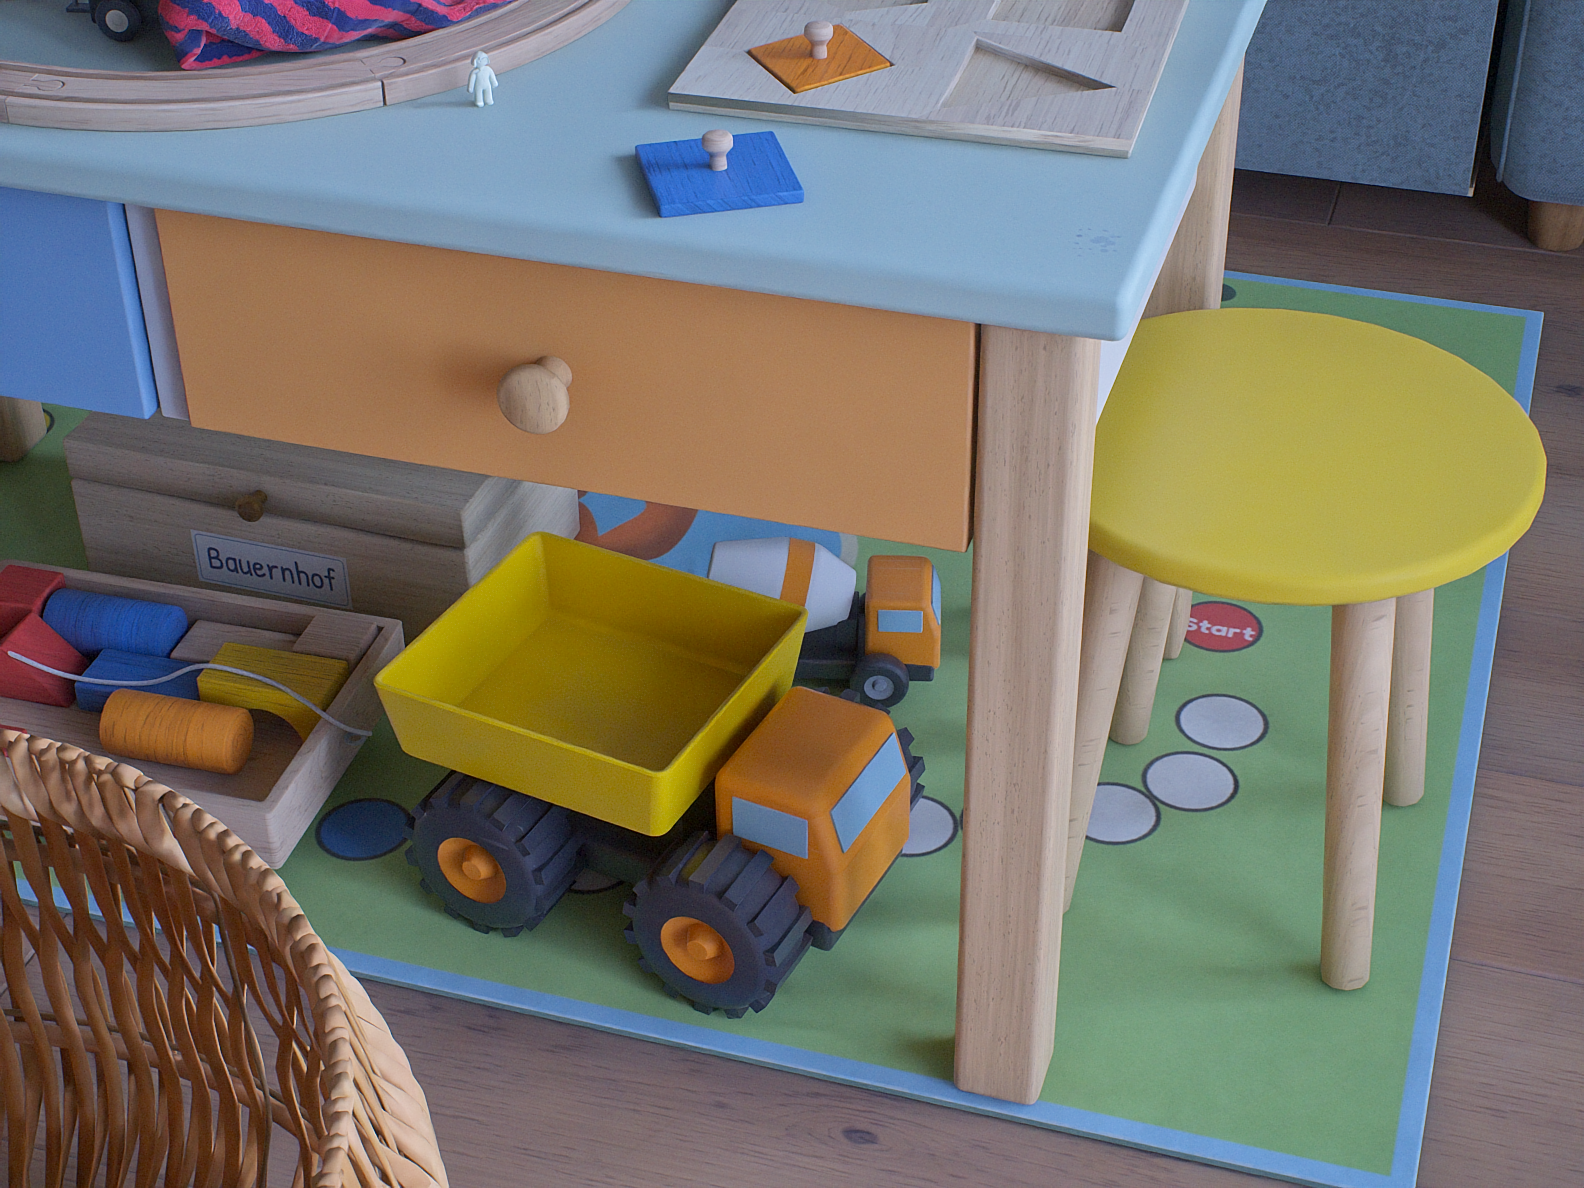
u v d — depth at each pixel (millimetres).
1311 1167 1263
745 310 1082
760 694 1378
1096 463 1272
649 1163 1278
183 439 1613
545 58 1200
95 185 1121
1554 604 1668
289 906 969
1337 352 1361
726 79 1156
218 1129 1201
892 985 1372
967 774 1186
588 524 1746
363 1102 934
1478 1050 1336
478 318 1126
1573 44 1931
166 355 1203
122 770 1036
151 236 1166
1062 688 1144
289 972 1058
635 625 1464
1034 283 1012
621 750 1381
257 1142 1181
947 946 1397
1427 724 1554
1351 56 1997
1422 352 1361
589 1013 1357
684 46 1210
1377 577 1192
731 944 1313
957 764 1527
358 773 1526
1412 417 1305
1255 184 2184
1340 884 1327
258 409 1194
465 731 1340
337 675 1491
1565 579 1692
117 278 1175
